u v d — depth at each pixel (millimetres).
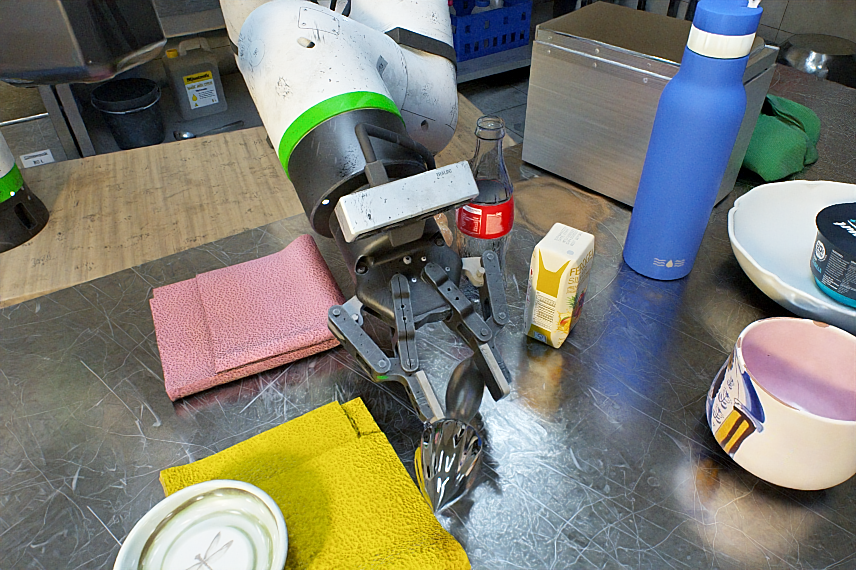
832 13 2657
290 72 458
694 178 527
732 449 419
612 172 695
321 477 420
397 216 380
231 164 1059
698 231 567
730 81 483
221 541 368
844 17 2623
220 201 966
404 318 421
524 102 2862
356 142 434
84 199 975
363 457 431
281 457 439
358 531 389
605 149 687
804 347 447
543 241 482
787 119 788
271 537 363
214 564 357
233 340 523
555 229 493
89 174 1037
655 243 578
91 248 872
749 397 397
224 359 490
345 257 447
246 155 1084
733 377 412
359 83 458
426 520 397
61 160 2106
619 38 638
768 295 551
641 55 607
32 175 1036
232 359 491
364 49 496
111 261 848
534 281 494
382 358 409
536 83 713
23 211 891
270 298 565
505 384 416
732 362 417
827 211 568
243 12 852
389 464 430
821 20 2704
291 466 433
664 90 520
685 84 497
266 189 993
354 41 488
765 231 639
